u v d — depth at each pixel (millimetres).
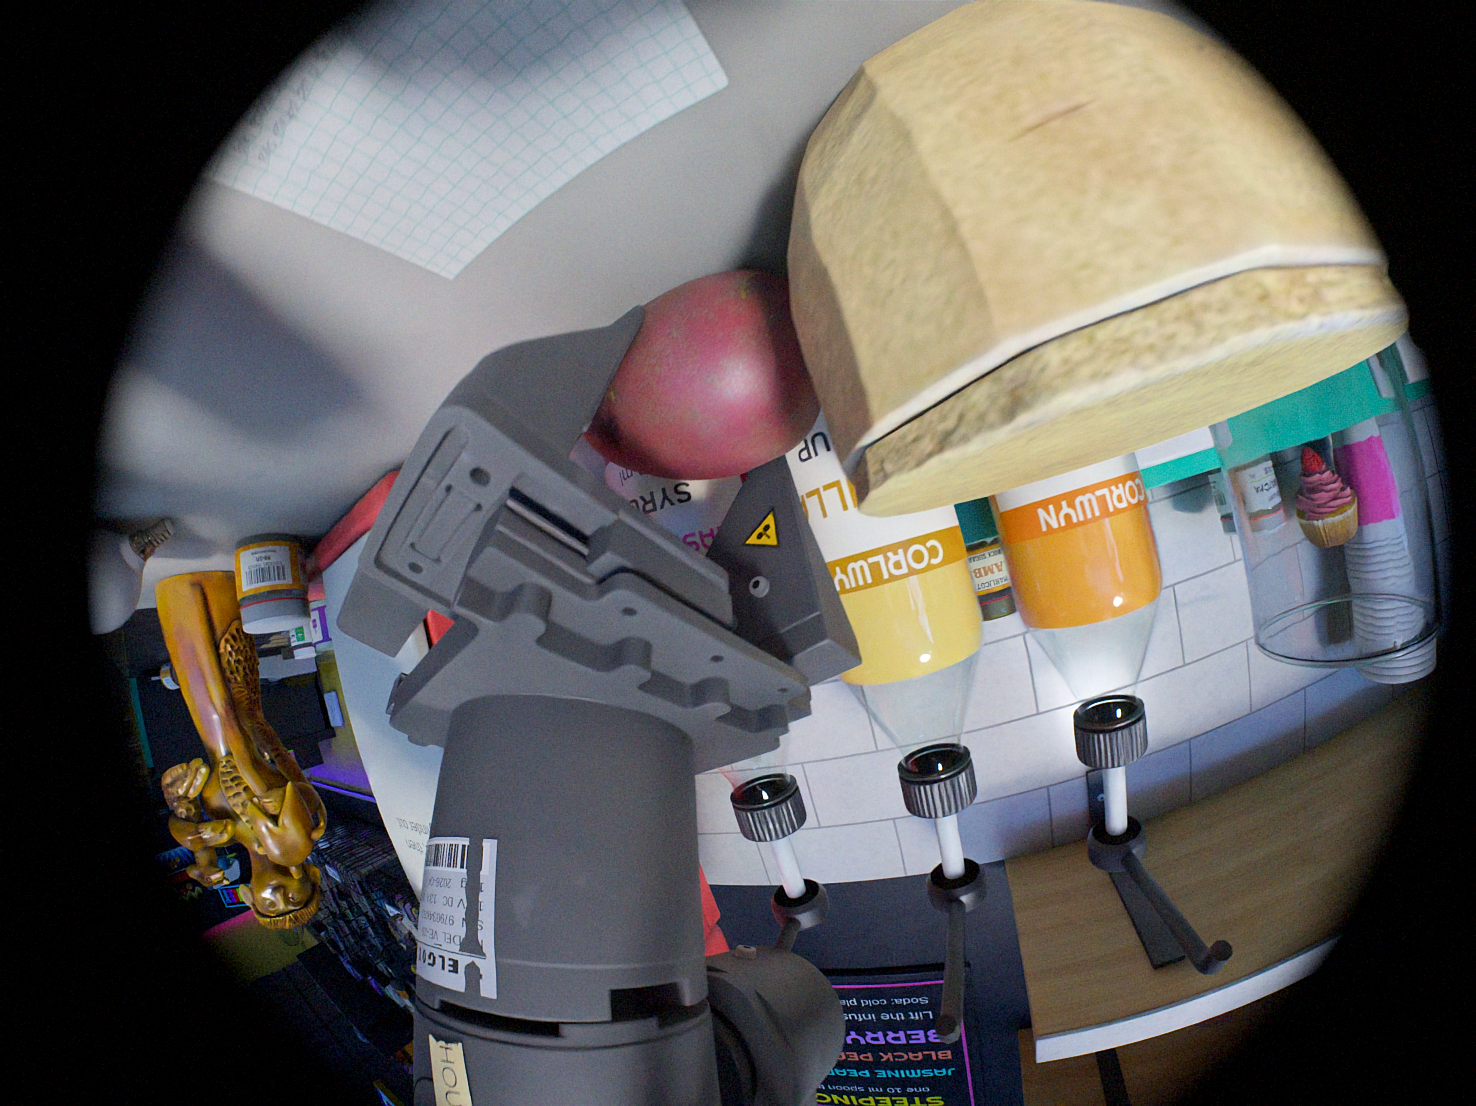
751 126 83
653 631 72
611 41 52
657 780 77
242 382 84
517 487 64
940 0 50
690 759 91
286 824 176
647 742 79
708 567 84
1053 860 323
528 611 57
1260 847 198
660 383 115
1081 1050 149
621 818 67
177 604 154
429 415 160
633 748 76
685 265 131
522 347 66
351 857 570
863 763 399
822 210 58
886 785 392
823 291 64
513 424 57
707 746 100
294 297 72
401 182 62
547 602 61
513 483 63
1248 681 279
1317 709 246
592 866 59
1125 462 153
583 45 51
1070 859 313
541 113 62
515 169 74
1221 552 291
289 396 103
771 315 112
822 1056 80
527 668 67
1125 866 158
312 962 1061
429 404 152
